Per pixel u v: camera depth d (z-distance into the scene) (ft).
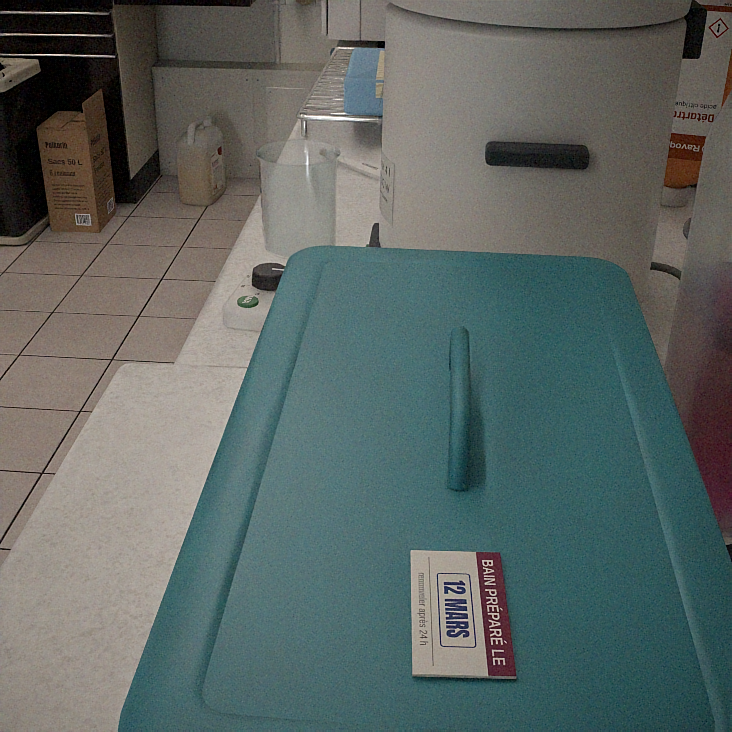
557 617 1.138
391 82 2.395
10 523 6.324
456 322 1.787
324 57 11.742
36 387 7.794
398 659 1.080
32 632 1.617
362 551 1.237
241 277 2.843
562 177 2.245
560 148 2.169
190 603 1.145
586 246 2.345
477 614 1.132
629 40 2.128
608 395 1.571
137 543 1.818
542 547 1.247
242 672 1.061
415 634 1.103
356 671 1.064
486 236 2.337
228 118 11.844
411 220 2.452
